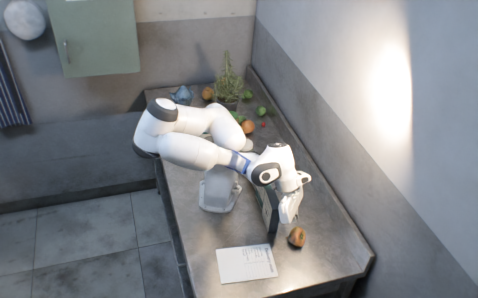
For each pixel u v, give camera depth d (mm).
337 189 1675
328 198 1700
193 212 1686
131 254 2497
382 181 1367
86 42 1886
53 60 2112
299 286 1456
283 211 1428
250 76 2433
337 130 1602
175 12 2142
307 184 1854
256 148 2026
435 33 1050
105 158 2624
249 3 2233
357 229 1545
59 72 2163
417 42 1116
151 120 1279
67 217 2680
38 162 2491
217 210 1690
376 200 1418
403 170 1255
